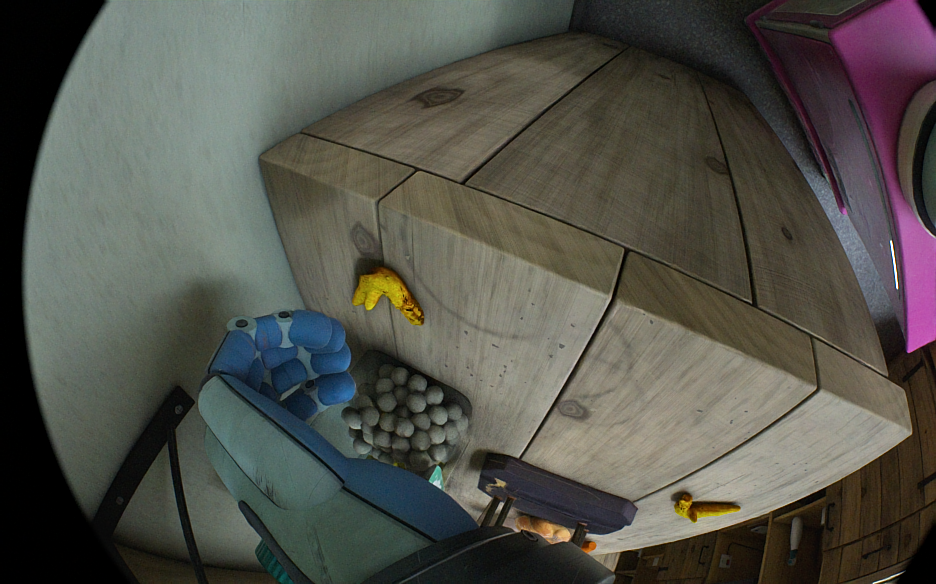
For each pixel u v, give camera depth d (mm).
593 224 193
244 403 67
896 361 866
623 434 231
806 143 719
